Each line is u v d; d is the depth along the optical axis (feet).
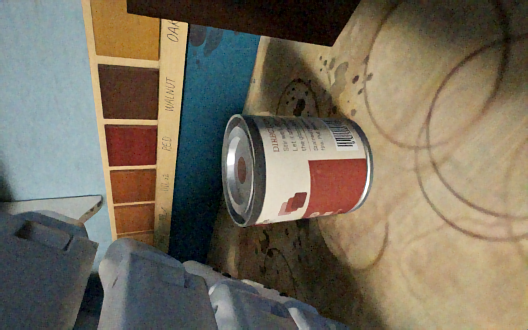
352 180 0.778
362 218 0.846
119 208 1.900
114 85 1.344
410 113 0.688
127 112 1.456
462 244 0.588
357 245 0.869
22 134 1.439
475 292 0.568
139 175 1.760
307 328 0.220
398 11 0.710
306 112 1.103
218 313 0.198
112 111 1.427
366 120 0.819
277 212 0.730
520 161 0.494
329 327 0.222
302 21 0.833
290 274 1.260
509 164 0.509
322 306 1.046
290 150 0.707
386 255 0.769
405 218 0.711
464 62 0.573
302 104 1.124
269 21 0.809
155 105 1.478
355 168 0.777
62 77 1.319
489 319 0.546
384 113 0.760
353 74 0.862
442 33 0.611
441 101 0.618
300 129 0.754
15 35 1.159
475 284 0.567
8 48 1.181
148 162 1.714
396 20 0.716
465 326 0.587
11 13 1.108
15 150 1.484
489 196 0.540
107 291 0.178
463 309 0.590
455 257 0.601
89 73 1.344
